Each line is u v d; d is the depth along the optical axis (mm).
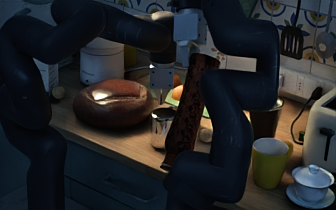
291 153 1821
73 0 1653
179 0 1719
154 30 1806
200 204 1479
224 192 1446
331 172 1782
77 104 2056
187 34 1699
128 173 1953
